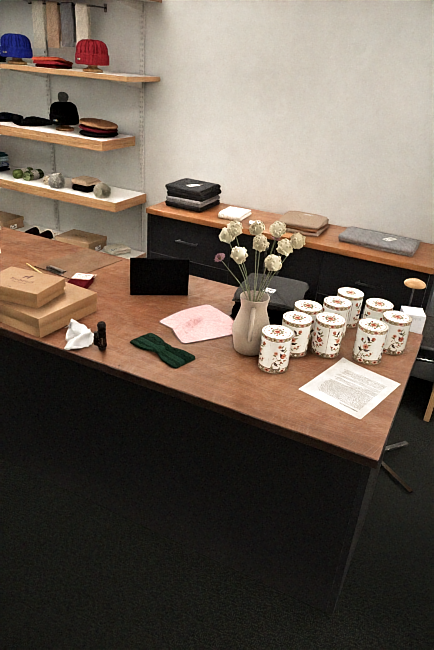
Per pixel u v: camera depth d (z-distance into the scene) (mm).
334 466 1722
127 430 2108
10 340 2223
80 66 3830
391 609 2027
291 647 1868
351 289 2108
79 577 2054
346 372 1791
